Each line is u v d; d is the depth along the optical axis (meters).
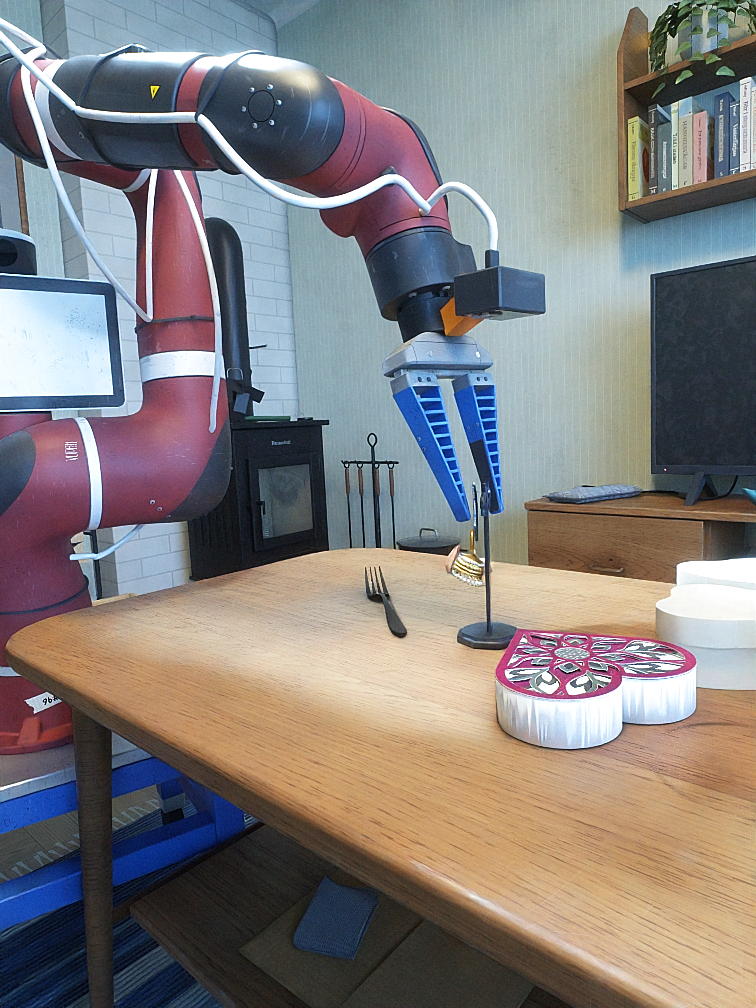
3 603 0.758
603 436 2.099
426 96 2.393
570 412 2.165
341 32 2.626
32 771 0.713
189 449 0.795
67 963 0.861
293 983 0.570
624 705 0.404
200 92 0.494
